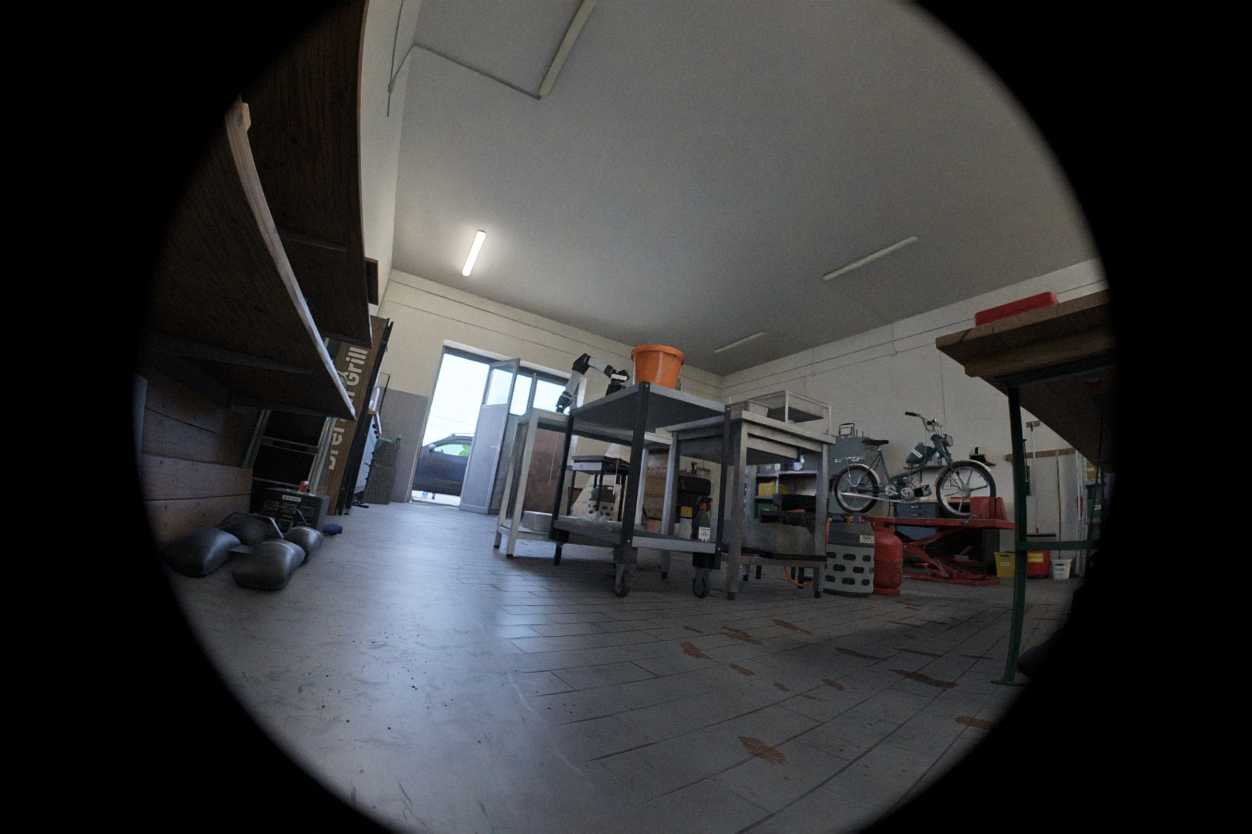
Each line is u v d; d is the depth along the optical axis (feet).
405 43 9.444
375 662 2.205
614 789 1.422
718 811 1.325
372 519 10.318
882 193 13.461
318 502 5.410
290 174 3.179
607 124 12.478
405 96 11.888
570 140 13.234
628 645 3.320
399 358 22.161
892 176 12.684
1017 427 3.103
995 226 13.690
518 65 10.753
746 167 13.428
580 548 11.026
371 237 14.399
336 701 1.674
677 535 15.984
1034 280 15.806
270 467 6.905
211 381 5.174
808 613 5.432
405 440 21.632
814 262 17.816
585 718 1.987
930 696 2.507
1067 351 2.393
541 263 20.651
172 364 3.982
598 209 16.385
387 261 20.323
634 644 3.366
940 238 14.965
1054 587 9.337
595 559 9.018
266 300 2.367
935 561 11.526
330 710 1.581
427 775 1.313
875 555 7.955
